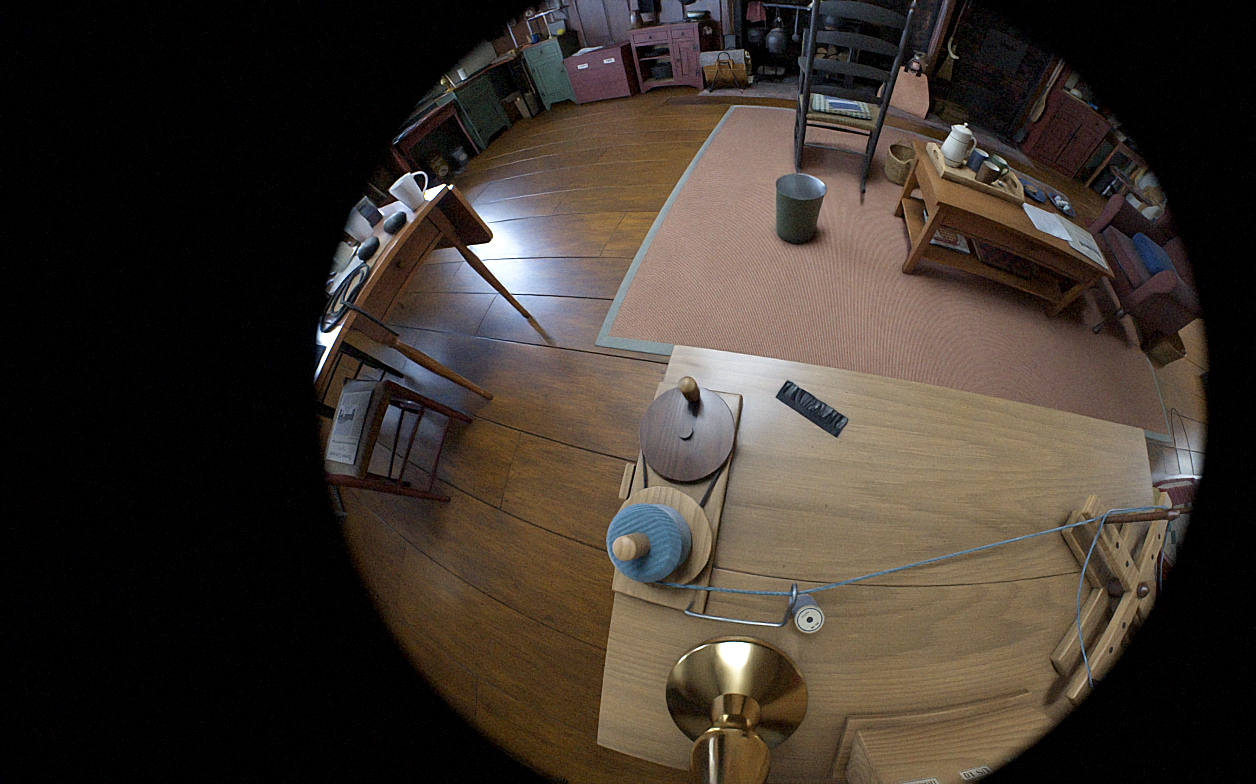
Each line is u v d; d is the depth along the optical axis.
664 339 1.198
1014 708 0.191
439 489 0.920
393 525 0.824
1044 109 1.844
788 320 1.241
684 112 2.125
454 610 0.736
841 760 0.190
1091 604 0.235
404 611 0.681
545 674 0.699
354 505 0.816
